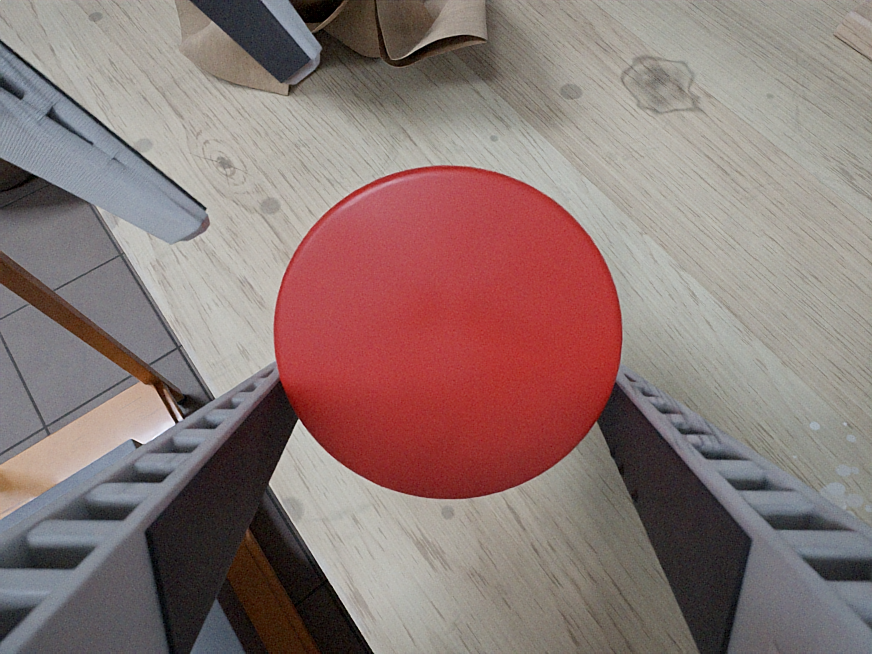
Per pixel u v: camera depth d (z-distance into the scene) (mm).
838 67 362
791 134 338
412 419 125
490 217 111
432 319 118
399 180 110
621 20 376
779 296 291
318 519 241
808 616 59
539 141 331
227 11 110
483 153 326
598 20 375
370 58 356
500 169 321
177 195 92
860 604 58
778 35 373
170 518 76
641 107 344
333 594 1040
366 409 124
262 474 113
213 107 336
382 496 245
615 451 124
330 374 122
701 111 344
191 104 336
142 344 1236
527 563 235
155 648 74
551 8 379
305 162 320
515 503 245
